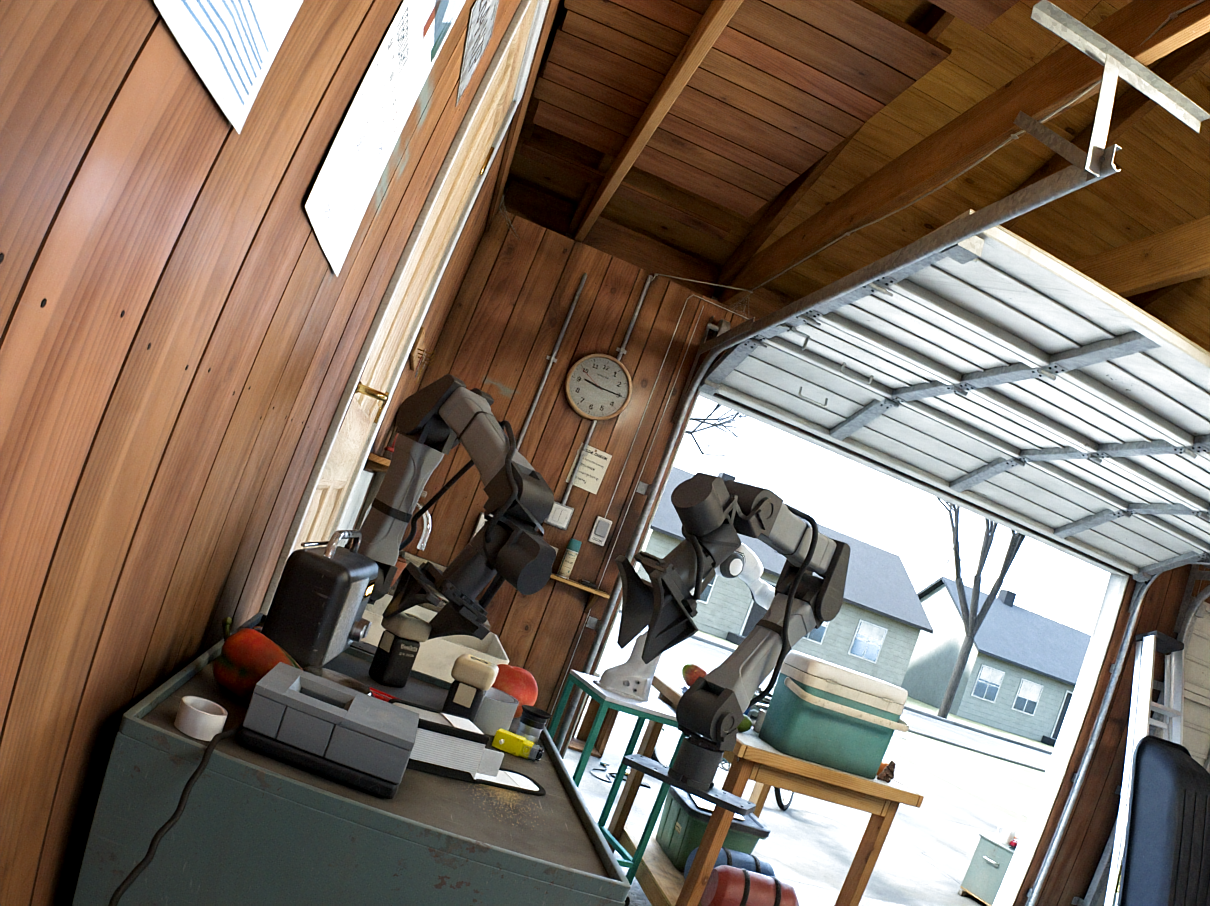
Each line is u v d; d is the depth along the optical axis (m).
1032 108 2.016
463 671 1.104
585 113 3.310
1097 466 3.707
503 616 4.066
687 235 4.338
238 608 1.279
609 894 0.766
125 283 0.460
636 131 3.086
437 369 4.048
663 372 4.269
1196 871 3.916
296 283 0.882
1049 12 1.630
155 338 0.543
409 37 0.888
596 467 4.182
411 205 1.463
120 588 0.652
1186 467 3.254
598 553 4.169
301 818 0.713
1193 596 4.926
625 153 3.167
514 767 1.082
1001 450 3.973
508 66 2.083
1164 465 3.326
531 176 4.242
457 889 0.738
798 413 4.267
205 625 1.066
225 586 1.117
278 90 0.577
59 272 0.375
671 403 4.272
